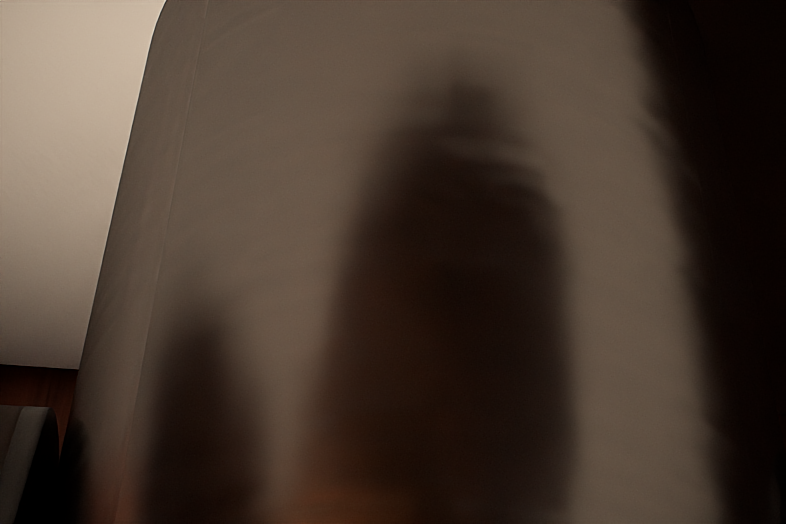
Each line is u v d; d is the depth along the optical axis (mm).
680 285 120
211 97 136
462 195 118
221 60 139
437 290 111
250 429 105
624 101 134
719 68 167
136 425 111
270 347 109
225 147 129
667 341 114
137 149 143
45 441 124
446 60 130
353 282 112
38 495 122
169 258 123
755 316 132
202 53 143
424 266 113
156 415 110
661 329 115
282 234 118
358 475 100
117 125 171
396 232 115
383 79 129
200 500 102
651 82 139
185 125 136
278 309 112
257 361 109
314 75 131
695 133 140
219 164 128
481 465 100
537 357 108
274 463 102
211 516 100
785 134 171
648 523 101
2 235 178
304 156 123
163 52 152
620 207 123
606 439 104
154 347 116
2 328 185
